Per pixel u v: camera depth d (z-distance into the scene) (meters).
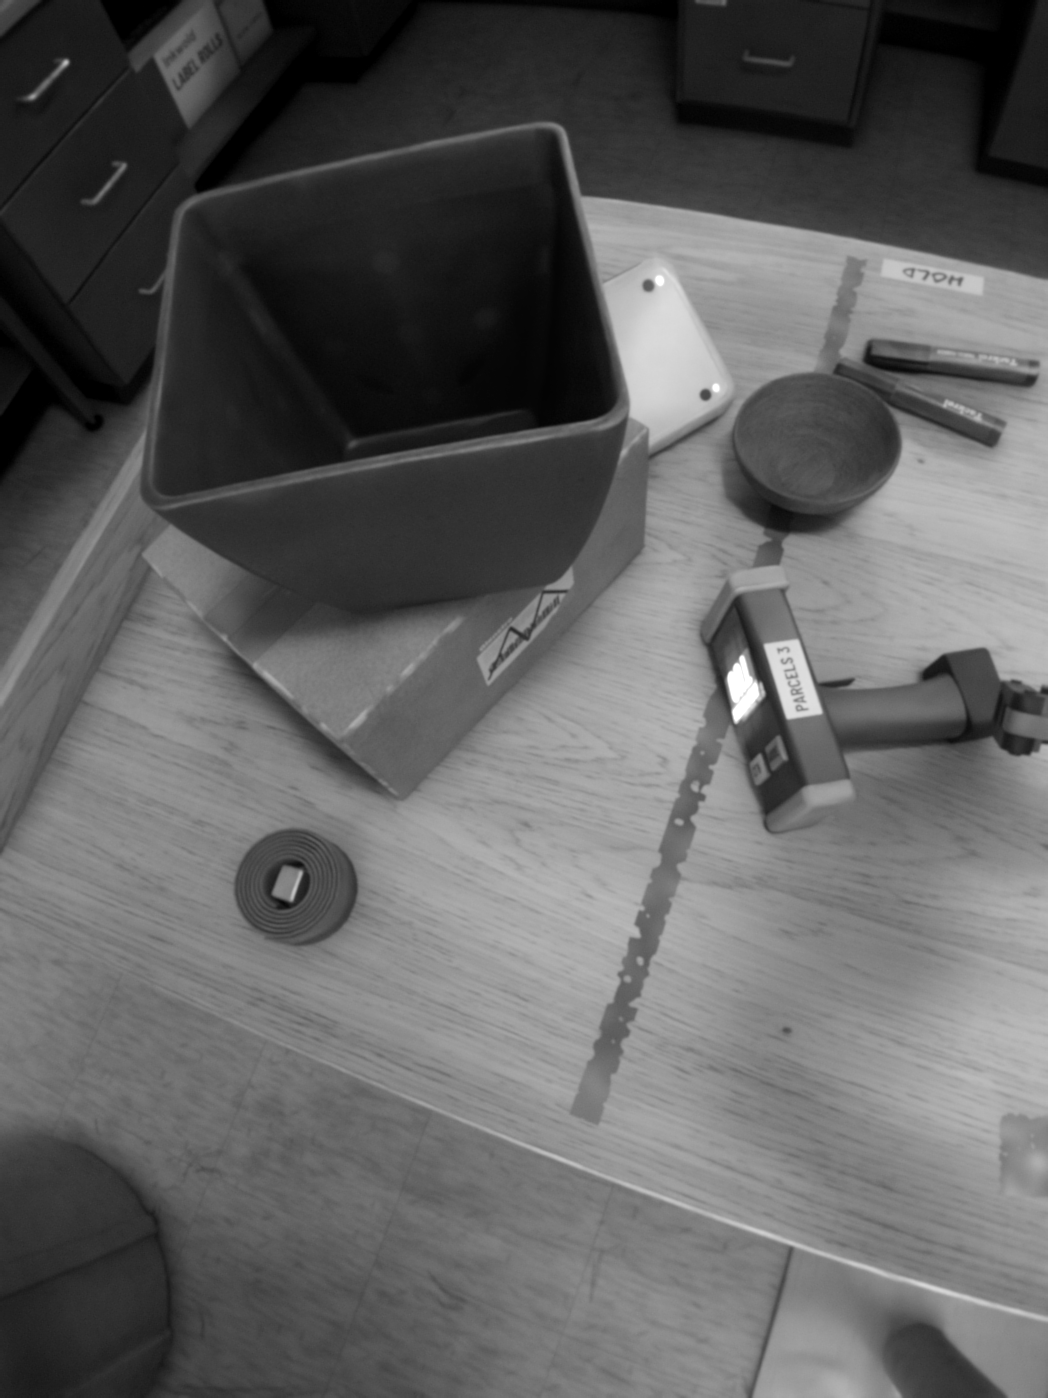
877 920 0.506
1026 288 0.676
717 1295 1.135
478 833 0.556
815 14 1.640
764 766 0.514
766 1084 0.479
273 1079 1.323
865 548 0.601
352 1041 0.516
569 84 2.197
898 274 0.696
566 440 0.298
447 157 0.372
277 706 0.610
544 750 0.572
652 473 0.646
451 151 0.369
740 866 0.528
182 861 0.574
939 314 0.674
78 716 0.627
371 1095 1.297
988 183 1.883
